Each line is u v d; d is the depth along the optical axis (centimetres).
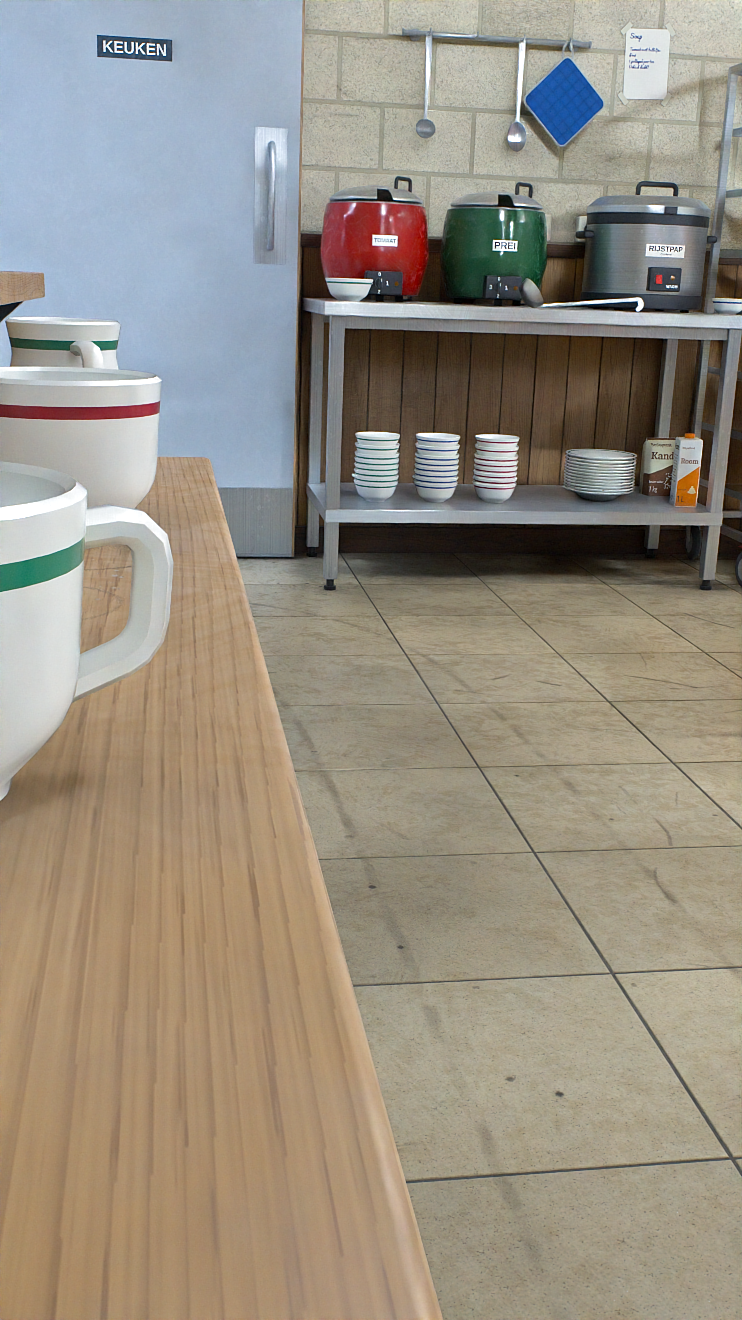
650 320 387.9
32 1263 14.3
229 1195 15.5
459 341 441.9
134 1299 13.9
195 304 413.9
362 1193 15.6
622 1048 163.3
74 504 24.8
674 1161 142.6
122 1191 15.5
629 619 377.6
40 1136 16.4
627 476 424.7
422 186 427.0
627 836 226.9
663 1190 137.7
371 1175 15.9
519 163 429.7
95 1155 16.1
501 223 390.4
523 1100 152.1
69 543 24.8
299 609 374.8
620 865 215.4
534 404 451.8
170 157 400.9
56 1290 13.9
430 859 214.9
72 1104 17.1
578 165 432.9
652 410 458.9
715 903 203.2
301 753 260.9
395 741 269.7
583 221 433.8
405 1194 15.8
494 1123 147.7
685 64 429.2
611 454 432.3
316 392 431.1
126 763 29.0
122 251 406.2
